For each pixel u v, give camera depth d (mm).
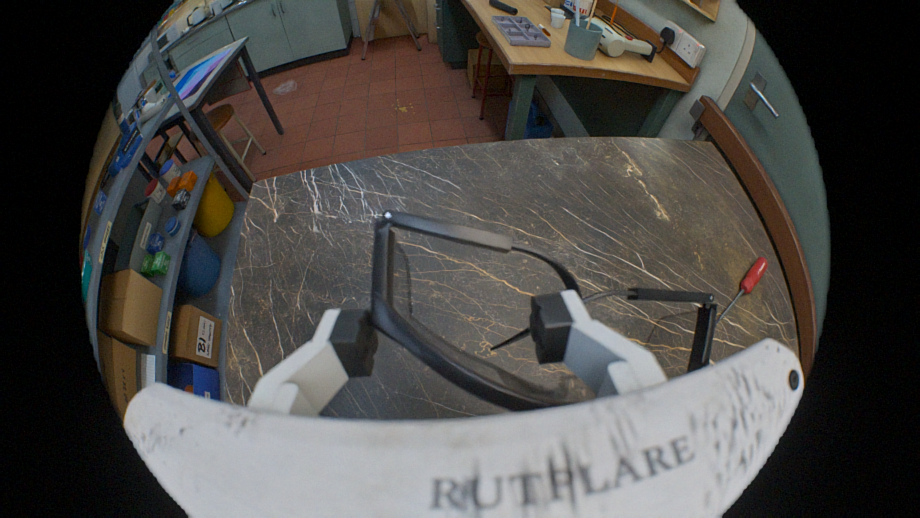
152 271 691
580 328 78
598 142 504
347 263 385
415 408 302
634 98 891
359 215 421
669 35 582
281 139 1708
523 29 682
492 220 417
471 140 1655
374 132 1697
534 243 400
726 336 326
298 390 65
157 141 1909
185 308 805
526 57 595
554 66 589
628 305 357
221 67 930
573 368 85
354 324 88
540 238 404
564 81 1367
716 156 517
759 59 315
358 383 314
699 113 592
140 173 836
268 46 1891
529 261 388
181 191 818
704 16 439
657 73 623
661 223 420
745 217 435
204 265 982
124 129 555
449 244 399
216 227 1154
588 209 429
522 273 380
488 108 1808
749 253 394
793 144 314
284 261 386
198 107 846
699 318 108
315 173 463
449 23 1698
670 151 507
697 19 475
